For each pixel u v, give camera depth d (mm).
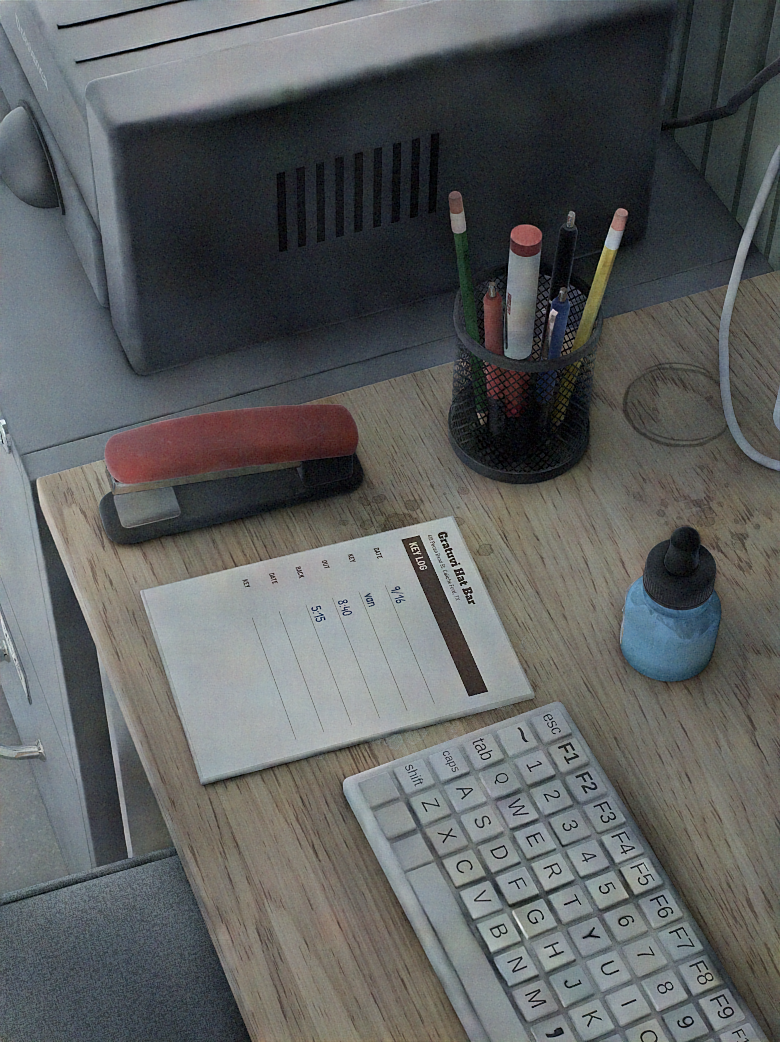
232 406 1272
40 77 1293
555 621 1130
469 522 1175
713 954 987
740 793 1060
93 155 1194
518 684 1097
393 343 1310
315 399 1278
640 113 1278
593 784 1043
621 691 1101
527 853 1017
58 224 1377
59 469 1237
